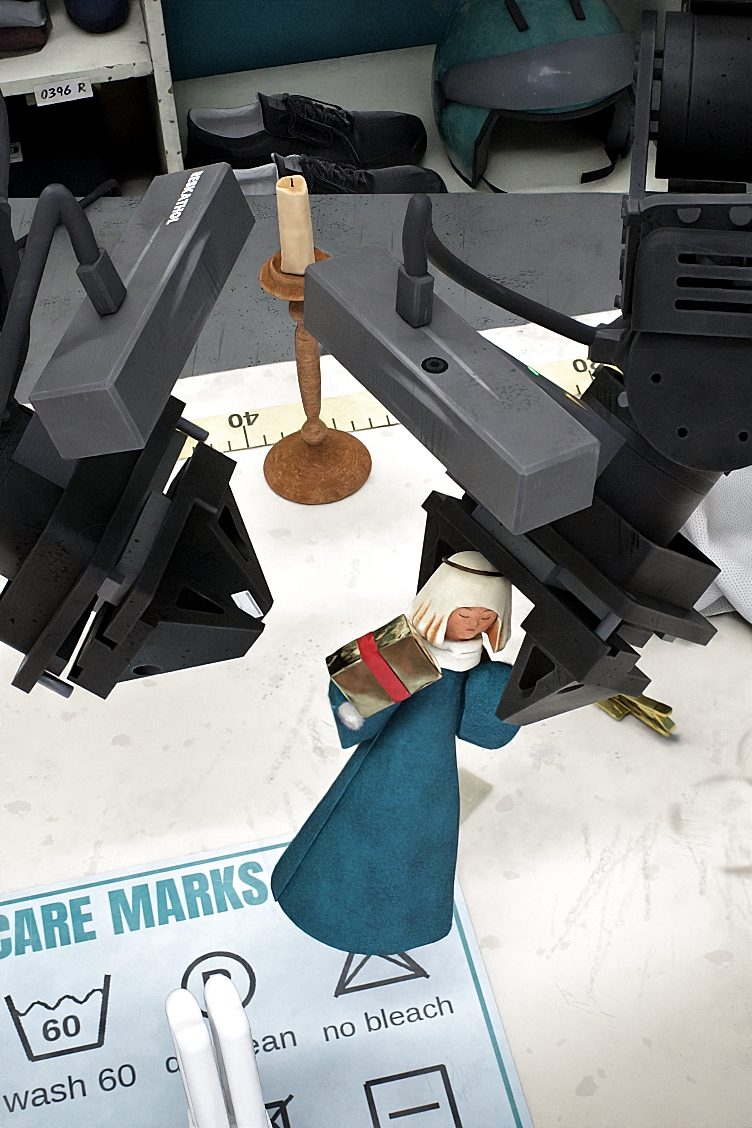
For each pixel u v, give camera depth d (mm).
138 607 663
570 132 2449
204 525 709
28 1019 860
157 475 712
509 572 688
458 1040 845
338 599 1021
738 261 1226
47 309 1482
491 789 935
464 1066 836
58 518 666
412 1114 822
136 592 659
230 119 2381
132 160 2612
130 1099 832
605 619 669
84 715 976
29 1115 828
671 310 607
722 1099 822
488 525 699
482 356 614
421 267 611
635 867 902
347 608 1017
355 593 1023
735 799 925
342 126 2367
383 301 634
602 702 965
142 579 663
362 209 1549
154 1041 850
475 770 943
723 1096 823
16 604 685
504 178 2389
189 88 2549
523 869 904
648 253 604
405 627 687
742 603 985
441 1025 850
